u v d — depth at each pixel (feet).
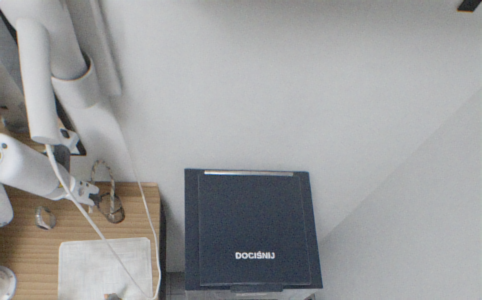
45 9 1.054
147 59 1.623
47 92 1.126
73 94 1.456
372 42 1.574
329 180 2.815
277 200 2.430
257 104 1.938
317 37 1.540
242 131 2.165
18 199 2.787
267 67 1.691
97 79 1.527
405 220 2.557
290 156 2.456
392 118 2.092
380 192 2.897
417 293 2.431
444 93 1.903
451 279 2.103
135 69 1.677
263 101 1.916
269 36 1.527
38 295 2.583
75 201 1.459
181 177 2.690
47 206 2.794
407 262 2.541
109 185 2.695
